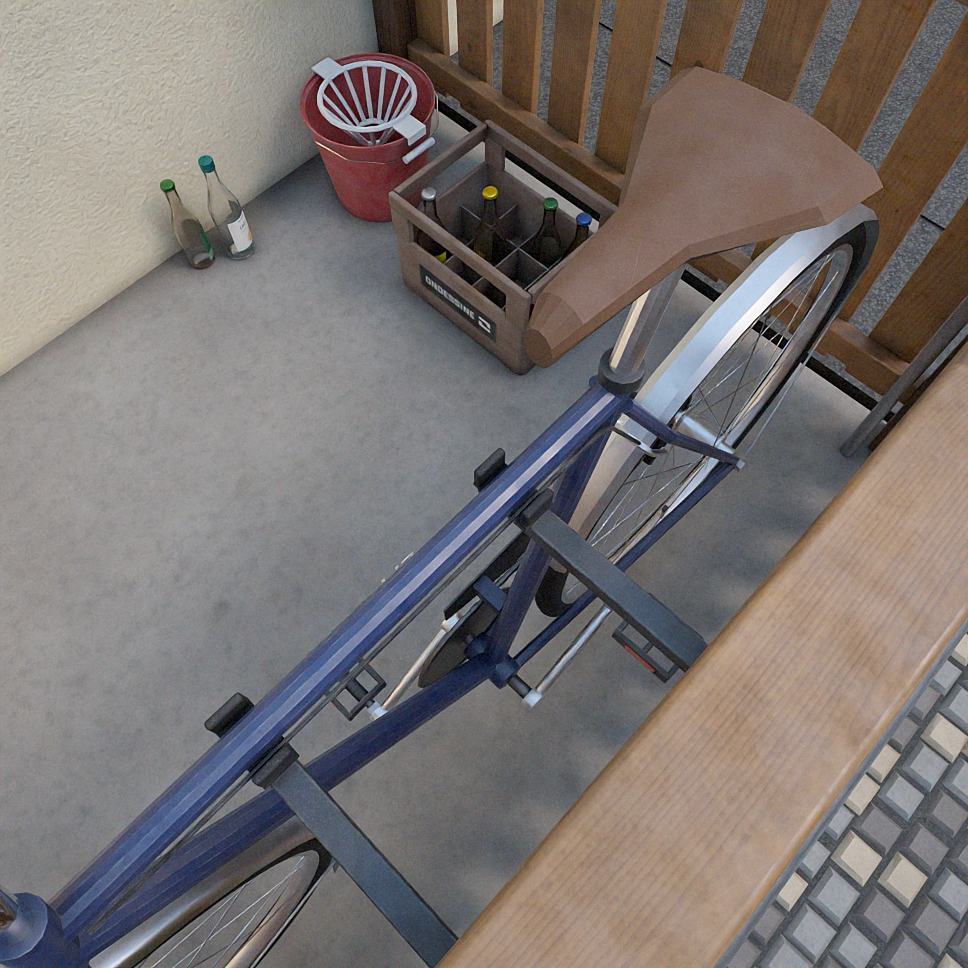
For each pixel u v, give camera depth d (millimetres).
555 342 490
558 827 430
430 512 1589
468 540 619
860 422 1672
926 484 510
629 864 419
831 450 1644
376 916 1292
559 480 775
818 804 431
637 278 497
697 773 437
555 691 1442
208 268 1848
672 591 1519
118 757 1397
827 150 538
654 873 417
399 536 1568
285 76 1776
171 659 1468
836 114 1268
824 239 873
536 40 1626
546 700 1435
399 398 1700
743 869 417
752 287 838
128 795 1370
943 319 1381
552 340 489
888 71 1166
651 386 838
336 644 581
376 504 1597
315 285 1827
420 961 1266
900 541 494
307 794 569
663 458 1638
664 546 1558
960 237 1259
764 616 474
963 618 475
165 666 1463
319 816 563
